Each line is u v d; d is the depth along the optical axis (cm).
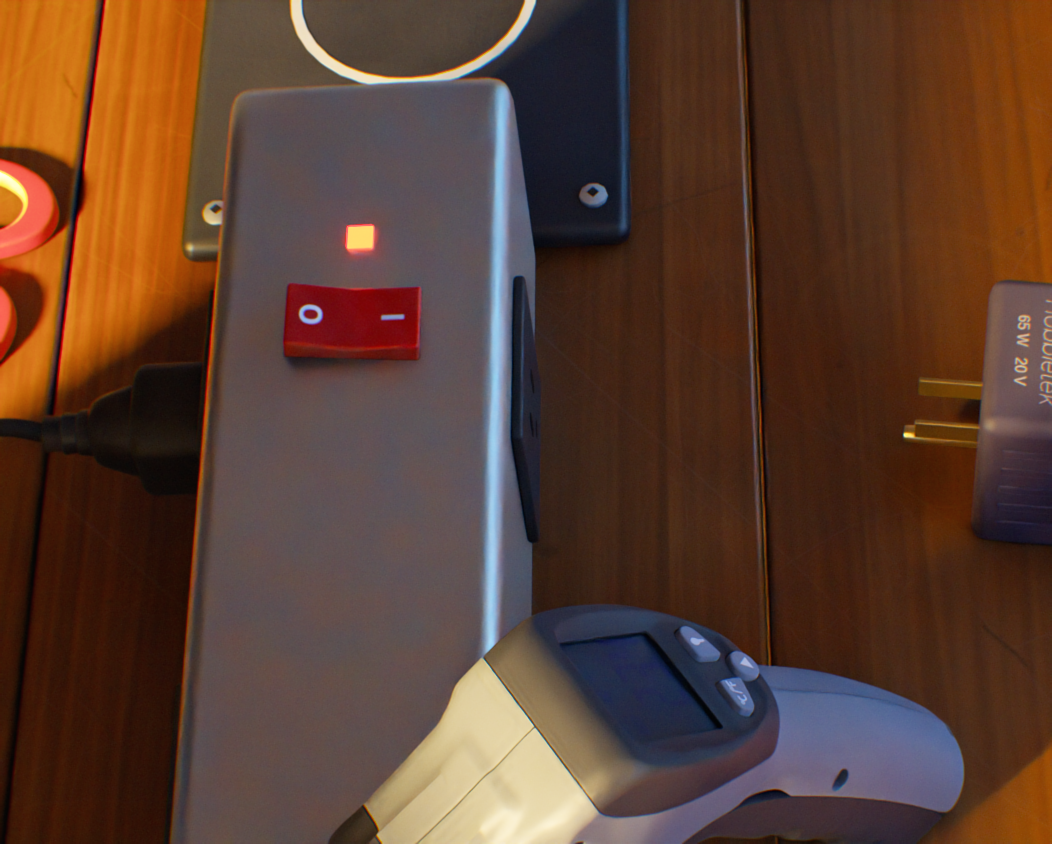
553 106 80.0
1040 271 77.1
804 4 82.7
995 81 80.7
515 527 67.9
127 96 82.3
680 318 77.0
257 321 68.1
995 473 69.8
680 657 58.1
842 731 61.9
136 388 70.1
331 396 66.8
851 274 77.4
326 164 70.5
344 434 66.2
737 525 73.4
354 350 66.8
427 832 55.9
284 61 81.5
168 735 71.1
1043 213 78.2
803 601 72.1
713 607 72.2
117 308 78.3
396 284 68.4
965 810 68.8
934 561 72.5
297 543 64.7
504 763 55.5
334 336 66.9
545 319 77.2
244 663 63.1
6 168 80.3
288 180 70.3
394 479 65.5
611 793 54.5
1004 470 69.5
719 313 77.0
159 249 79.3
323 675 62.8
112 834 69.8
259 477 65.7
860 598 72.1
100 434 70.3
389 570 64.2
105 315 78.2
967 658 71.0
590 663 56.6
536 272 78.1
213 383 67.3
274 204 69.9
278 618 63.7
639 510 73.8
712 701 57.5
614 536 73.5
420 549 64.4
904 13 82.3
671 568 72.9
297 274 68.7
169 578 73.6
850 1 82.6
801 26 82.2
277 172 70.4
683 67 81.7
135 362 77.3
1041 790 69.0
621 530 73.6
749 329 76.7
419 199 69.7
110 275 78.9
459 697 56.3
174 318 78.0
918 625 71.6
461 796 55.8
